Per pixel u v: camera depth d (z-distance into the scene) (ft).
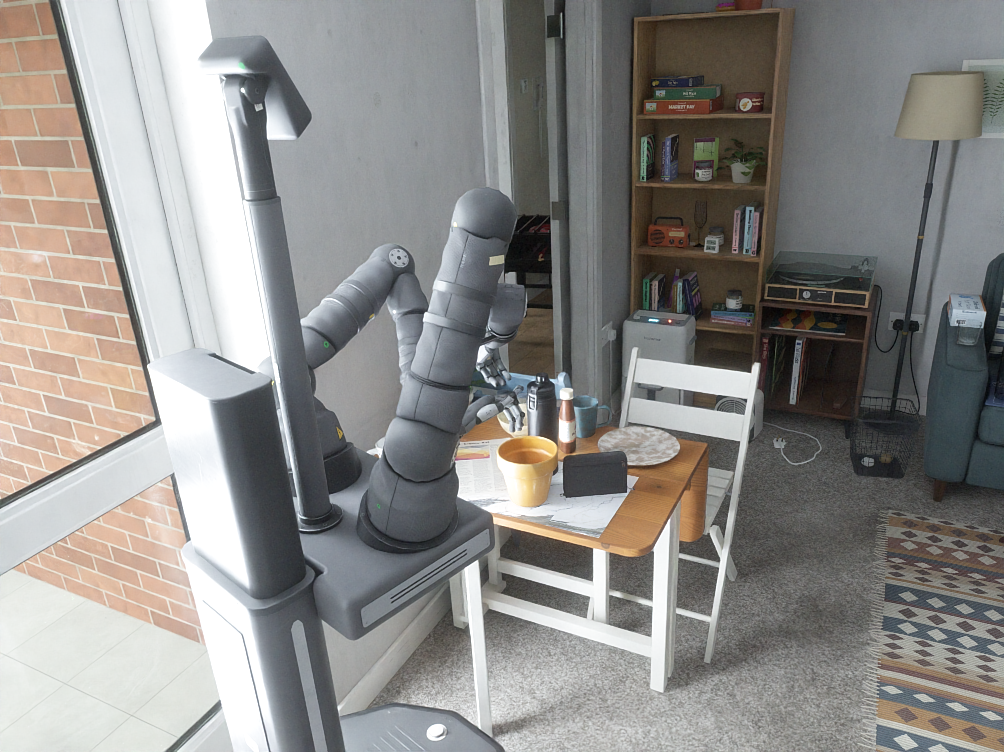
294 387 4.010
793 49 11.211
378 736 6.049
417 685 7.630
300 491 4.264
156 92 5.093
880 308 11.990
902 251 11.553
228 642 4.155
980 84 9.783
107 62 4.841
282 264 3.778
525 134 17.390
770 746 6.769
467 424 5.429
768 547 9.356
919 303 11.713
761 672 7.551
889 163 11.200
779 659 7.694
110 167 4.989
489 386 7.563
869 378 12.461
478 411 5.476
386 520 4.025
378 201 6.545
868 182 11.415
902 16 10.479
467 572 6.268
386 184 6.610
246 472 3.572
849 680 7.402
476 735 6.009
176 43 4.967
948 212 11.094
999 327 10.299
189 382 3.599
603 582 7.719
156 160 5.201
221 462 3.558
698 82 11.400
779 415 12.507
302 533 4.296
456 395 3.793
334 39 5.797
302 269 5.837
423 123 6.968
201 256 5.598
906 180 11.183
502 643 8.100
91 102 4.822
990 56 10.210
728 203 12.359
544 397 6.089
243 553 3.747
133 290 5.296
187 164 5.320
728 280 12.823
